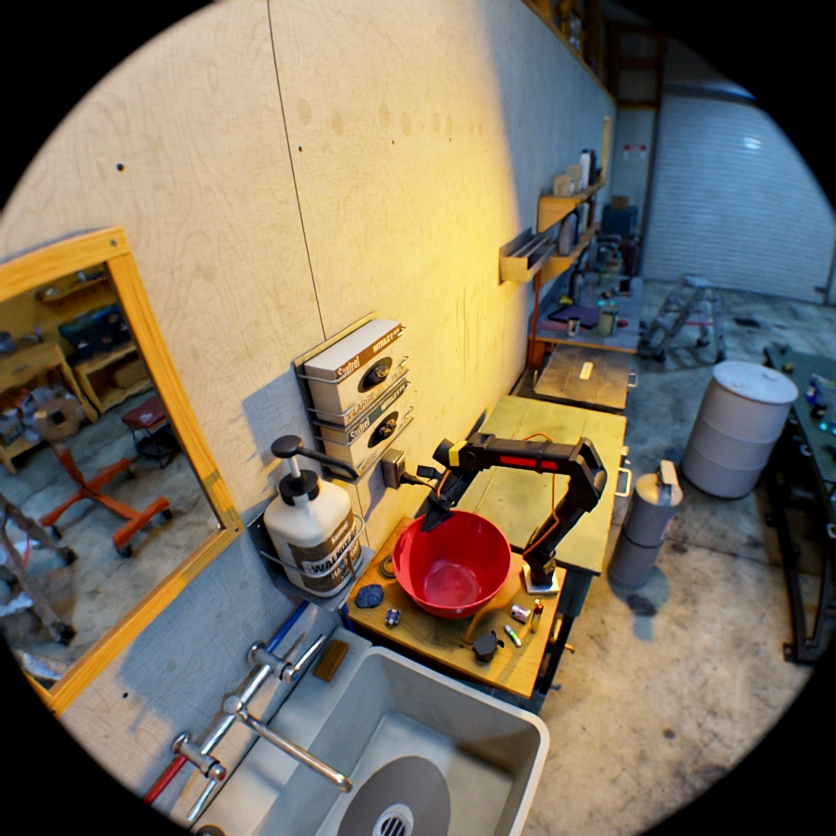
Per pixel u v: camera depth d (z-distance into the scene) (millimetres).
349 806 912
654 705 1487
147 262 445
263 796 705
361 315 856
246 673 746
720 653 1615
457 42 953
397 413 929
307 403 751
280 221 610
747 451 2131
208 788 549
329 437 793
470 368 1571
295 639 878
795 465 2480
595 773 1316
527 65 1472
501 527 1200
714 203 5234
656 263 6019
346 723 916
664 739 1372
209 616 639
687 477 2499
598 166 4091
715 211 5277
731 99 4396
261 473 690
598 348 2159
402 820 881
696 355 3968
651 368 3794
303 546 645
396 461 1052
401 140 843
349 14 609
